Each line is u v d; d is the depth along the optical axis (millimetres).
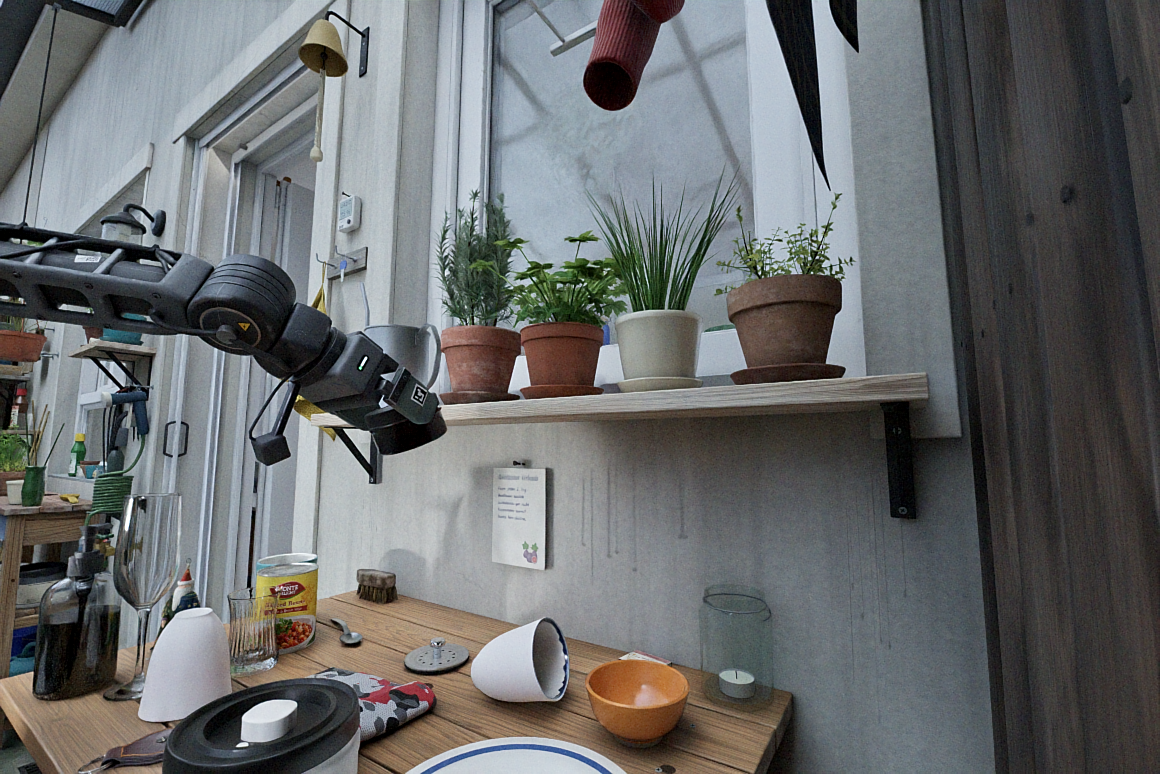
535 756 408
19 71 3015
